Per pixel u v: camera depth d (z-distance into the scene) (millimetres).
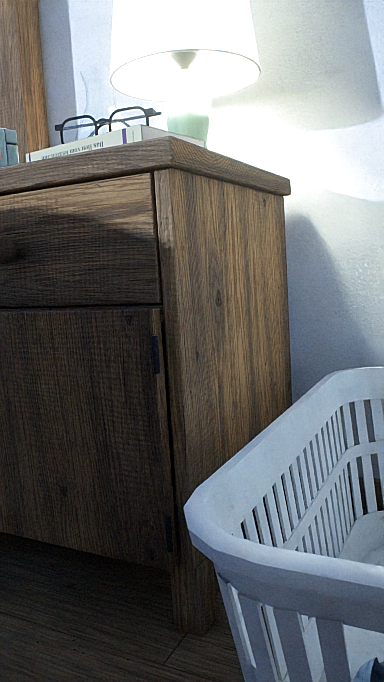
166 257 576
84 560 820
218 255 666
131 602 709
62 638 645
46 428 662
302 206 913
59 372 640
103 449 627
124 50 742
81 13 1051
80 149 632
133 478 614
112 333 598
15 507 707
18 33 1024
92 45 1050
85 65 1063
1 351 678
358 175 866
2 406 691
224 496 440
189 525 369
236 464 468
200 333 623
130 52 734
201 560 627
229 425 698
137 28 725
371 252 874
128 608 697
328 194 892
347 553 722
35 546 871
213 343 654
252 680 382
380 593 289
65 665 599
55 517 677
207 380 640
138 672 583
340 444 777
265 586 341
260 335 797
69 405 641
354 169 868
